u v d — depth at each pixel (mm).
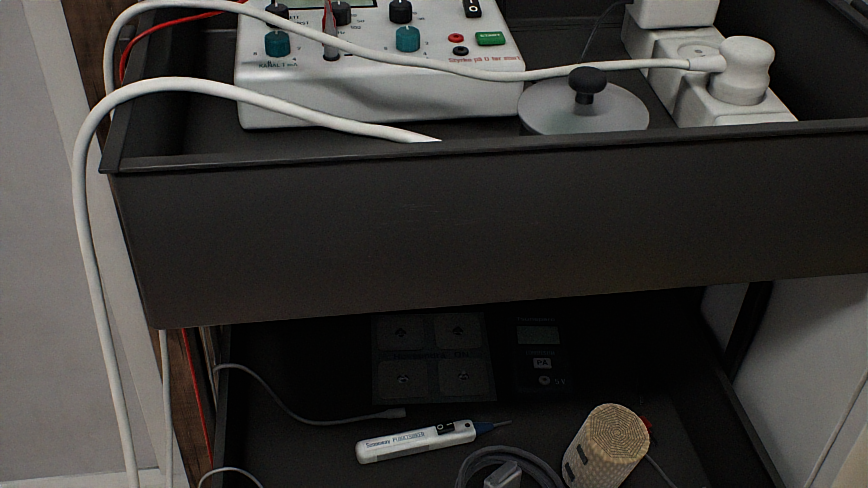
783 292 668
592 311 952
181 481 1103
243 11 502
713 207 449
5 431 1017
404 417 829
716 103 568
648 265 470
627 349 908
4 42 715
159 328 446
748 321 702
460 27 623
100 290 480
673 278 479
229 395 745
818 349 625
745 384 740
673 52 624
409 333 912
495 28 623
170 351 931
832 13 550
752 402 729
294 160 389
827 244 480
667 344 858
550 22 744
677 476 786
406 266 444
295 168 395
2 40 714
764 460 678
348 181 404
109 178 784
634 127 471
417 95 587
